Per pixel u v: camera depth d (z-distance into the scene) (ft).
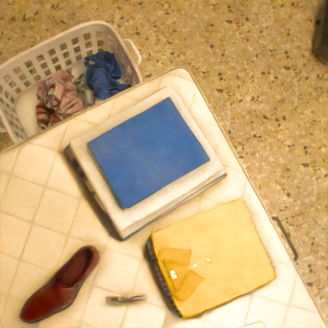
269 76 7.520
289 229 7.037
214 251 4.704
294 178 7.200
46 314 4.707
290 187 7.168
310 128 7.376
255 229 4.810
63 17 7.565
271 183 7.167
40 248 4.969
